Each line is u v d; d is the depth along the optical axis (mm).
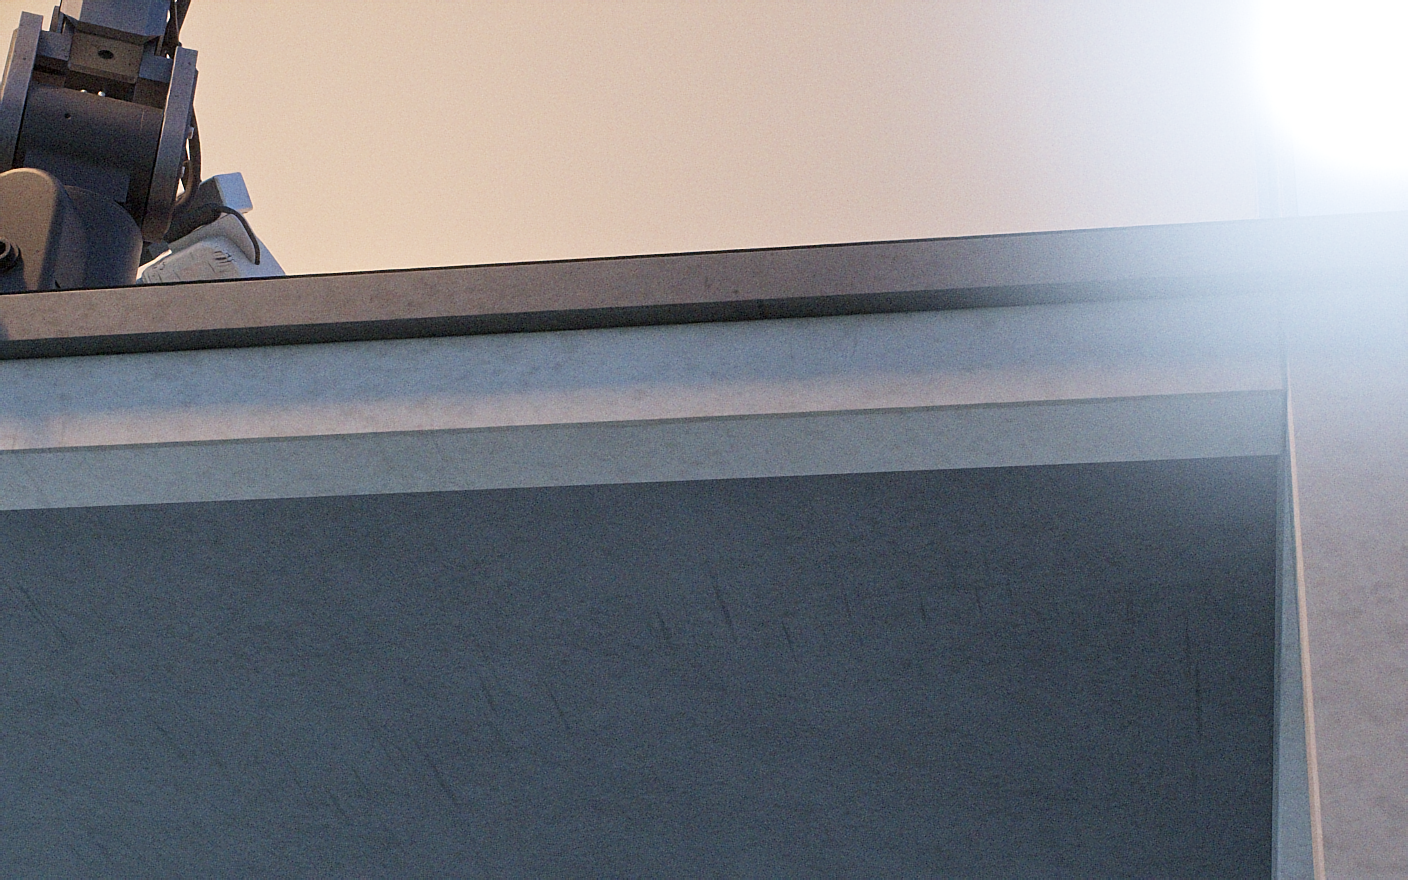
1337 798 937
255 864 1580
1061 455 1067
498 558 1256
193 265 1640
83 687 1393
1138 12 2210
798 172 2187
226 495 1127
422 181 2247
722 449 1076
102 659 1365
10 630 1343
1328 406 1015
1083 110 2170
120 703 1407
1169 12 2205
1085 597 1258
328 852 1559
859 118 2204
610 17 2302
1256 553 1216
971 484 1178
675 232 2177
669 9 2296
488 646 1331
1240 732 1368
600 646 1325
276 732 1427
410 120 2283
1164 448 1059
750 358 1069
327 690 1381
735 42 2266
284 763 1459
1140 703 1347
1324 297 1039
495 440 1079
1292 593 1151
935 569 1243
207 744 1444
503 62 2297
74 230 1190
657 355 1077
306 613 1311
